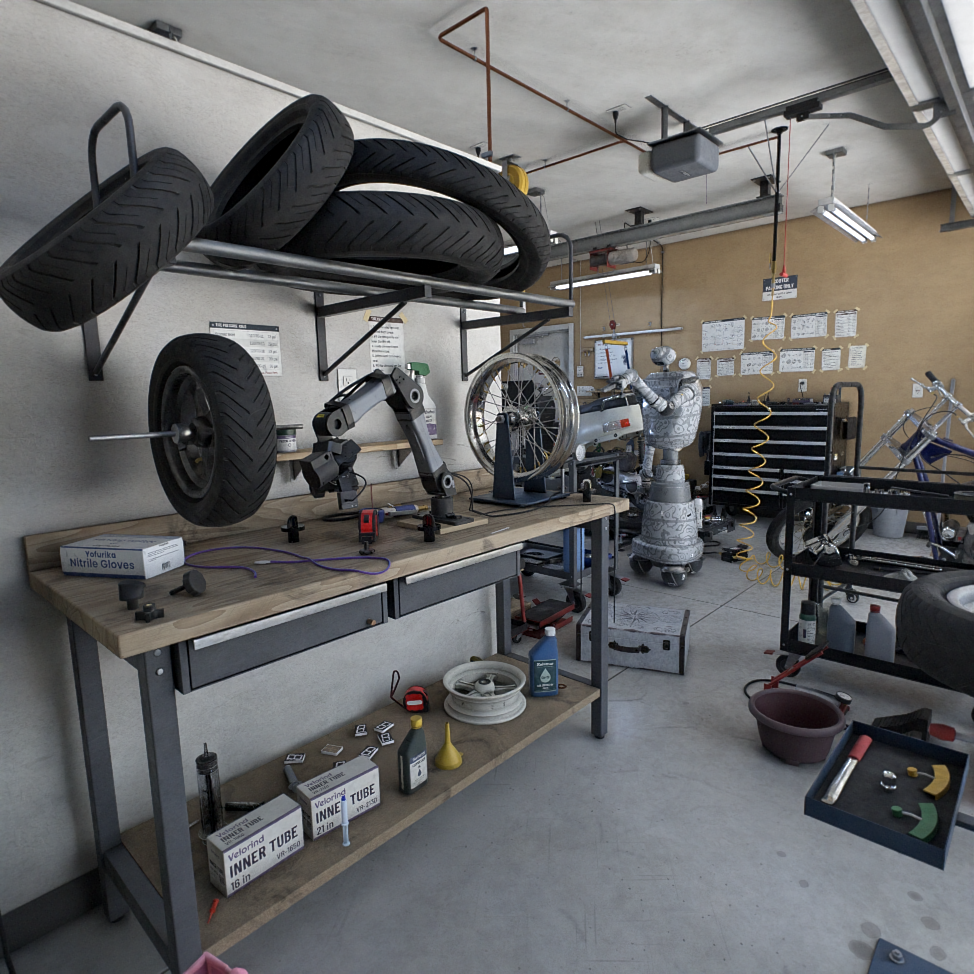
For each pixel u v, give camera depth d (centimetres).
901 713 237.1
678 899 152.9
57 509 142.3
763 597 372.8
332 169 123.0
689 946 139.9
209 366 120.0
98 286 100.1
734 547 457.1
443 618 237.7
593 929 144.9
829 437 313.6
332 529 174.6
